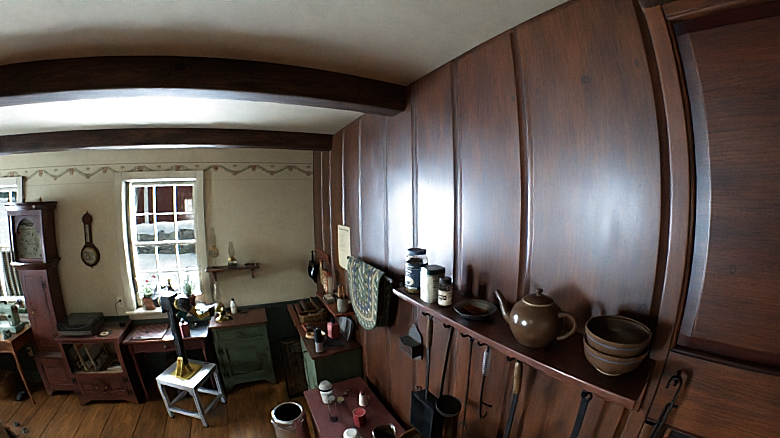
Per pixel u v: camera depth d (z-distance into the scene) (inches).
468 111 39.19
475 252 39.15
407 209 54.59
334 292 94.15
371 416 59.42
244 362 92.08
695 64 14.06
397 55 40.78
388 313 59.34
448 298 35.11
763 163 10.46
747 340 10.73
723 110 12.78
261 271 111.12
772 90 8.95
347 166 83.10
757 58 9.40
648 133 19.02
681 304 16.06
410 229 53.88
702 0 11.71
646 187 19.61
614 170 22.24
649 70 17.96
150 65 29.43
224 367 87.84
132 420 56.52
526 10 27.12
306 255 122.10
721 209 13.66
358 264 67.17
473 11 28.62
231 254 104.14
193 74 33.39
